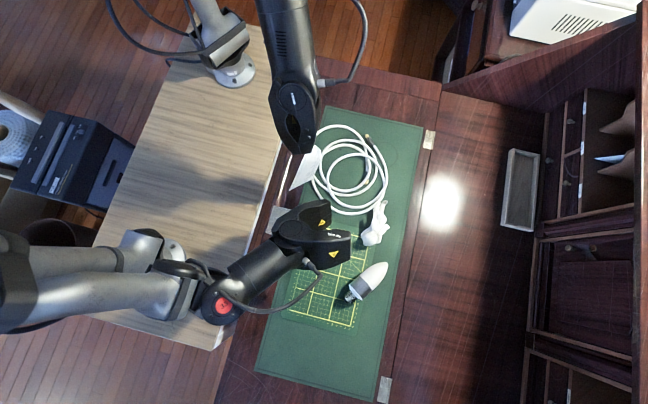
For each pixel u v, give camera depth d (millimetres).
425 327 659
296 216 508
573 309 557
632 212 488
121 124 1570
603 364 474
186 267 403
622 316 467
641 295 386
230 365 636
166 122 727
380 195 710
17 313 223
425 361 643
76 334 1343
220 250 662
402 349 648
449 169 741
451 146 755
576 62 608
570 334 555
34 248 300
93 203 1214
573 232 604
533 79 678
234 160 708
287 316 656
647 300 384
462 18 1249
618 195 608
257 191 693
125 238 532
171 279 383
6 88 1605
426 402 626
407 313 664
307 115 420
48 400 1283
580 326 539
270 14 346
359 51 402
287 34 359
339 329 651
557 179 685
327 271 678
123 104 1597
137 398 1291
